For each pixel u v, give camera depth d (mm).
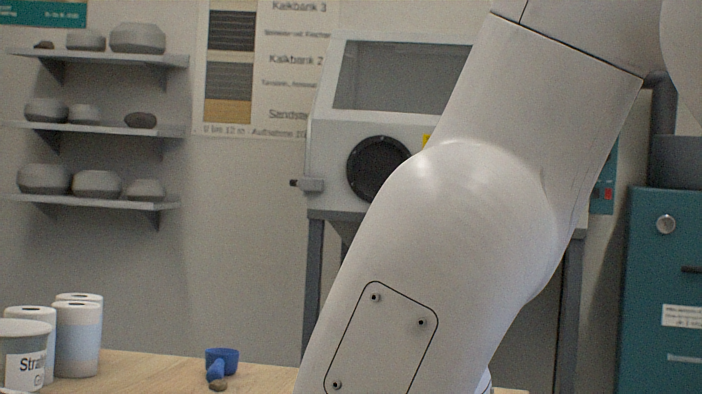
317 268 3472
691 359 3450
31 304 4255
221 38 4089
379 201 520
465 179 500
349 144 3433
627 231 3558
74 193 4023
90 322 1682
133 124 3954
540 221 511
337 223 3493
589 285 3890
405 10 3974
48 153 4225
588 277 3890
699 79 417
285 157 4066
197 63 4108
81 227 4211
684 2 421
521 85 527
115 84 4171
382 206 515
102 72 4179
